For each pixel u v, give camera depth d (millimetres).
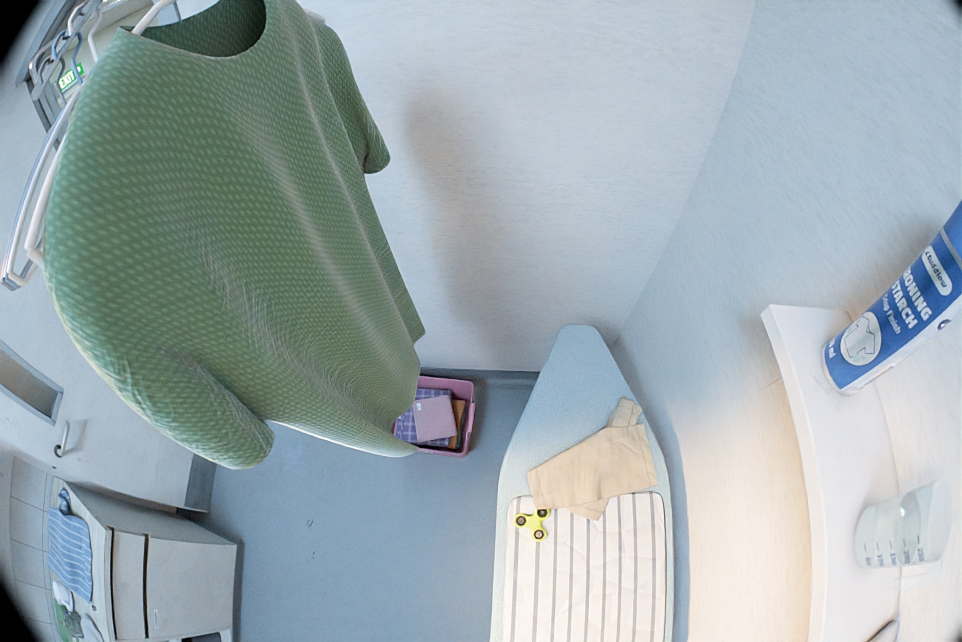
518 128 598
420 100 547
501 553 551
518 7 390
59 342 487
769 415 414
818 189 298
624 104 529
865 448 179
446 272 996
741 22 326
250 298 240
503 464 653
